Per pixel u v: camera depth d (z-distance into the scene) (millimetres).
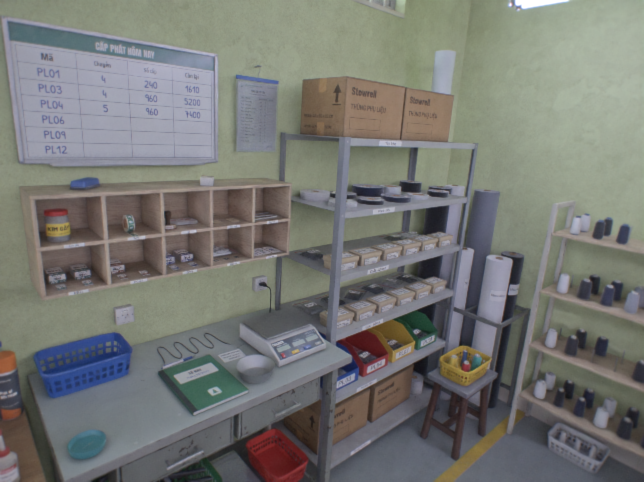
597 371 2259
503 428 2739
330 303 1933
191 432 1347
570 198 2536
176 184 1661
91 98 1483
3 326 1477
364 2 2218
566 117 2497
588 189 2458
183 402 1436
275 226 2027
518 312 2865
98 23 1458
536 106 2614
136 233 1534
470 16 2855
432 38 2660
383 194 2258
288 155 2125
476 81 2881
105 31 1477
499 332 2526
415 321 2861
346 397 2159
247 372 1646
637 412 2321
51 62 1383
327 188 2356
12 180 1399
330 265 1982
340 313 2090
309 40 2050
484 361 2691
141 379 1566
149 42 1560
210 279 1990
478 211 2766
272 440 2321
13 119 1355
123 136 1580
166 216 1597
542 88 2575
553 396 2604
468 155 2993
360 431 2461
